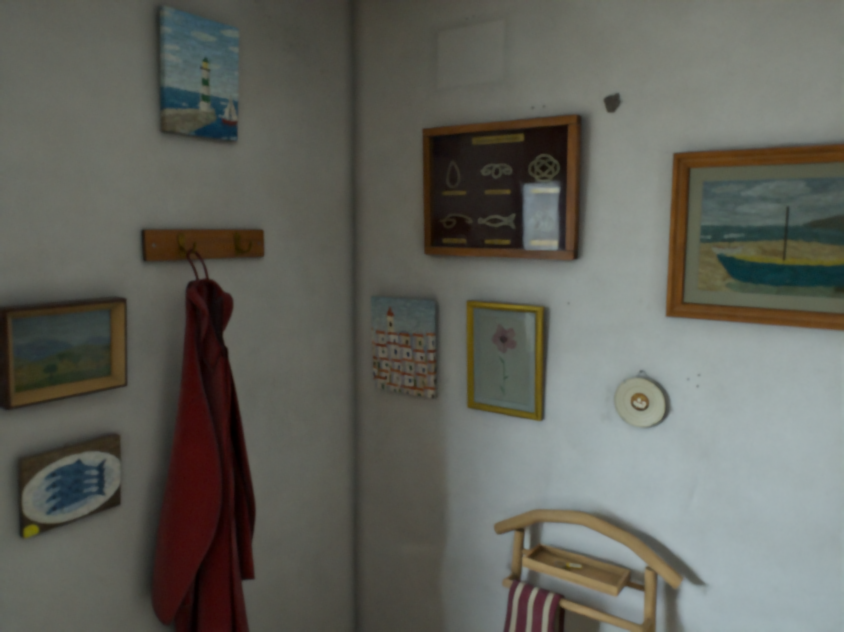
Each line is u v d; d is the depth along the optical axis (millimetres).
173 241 1516
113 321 1402
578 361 1667
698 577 1553
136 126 1437
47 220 1303
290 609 1955
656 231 1525
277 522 1882
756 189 1384
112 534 1472
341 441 2077
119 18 1386
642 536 1620
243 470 1592
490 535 1873
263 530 1840
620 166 1556
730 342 1459
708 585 1542
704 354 1493
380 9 1898
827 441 1373
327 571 2076
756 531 1470
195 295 1458
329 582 2088
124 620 1515
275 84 1741
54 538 1368
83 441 1401
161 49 1453
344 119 1965
